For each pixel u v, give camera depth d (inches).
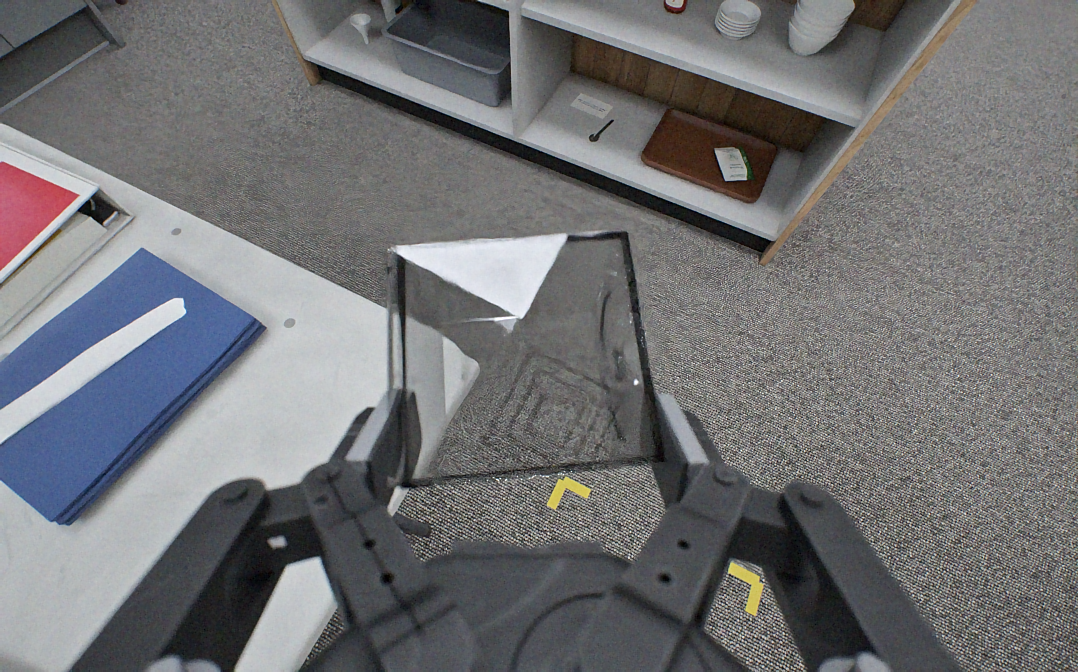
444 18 64.41
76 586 14.59
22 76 64.13
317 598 14.68
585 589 3.31
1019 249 59.45
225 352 17.42
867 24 45.81
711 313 53.65
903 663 2.86
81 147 61.49
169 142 62.44
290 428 17.01
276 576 4.25
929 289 56.21
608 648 2.61
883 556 42.84
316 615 14.52
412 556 3.25
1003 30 80.94
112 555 15.00
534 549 3.67
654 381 49.69
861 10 45.15
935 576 42.25
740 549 4.37
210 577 3.30
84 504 15.23
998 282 57.04
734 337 52.38
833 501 4.14
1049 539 44.01
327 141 63.54
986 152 67.18
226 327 17.63
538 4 45.58
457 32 65.17
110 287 18.24
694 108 60.93
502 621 3.08
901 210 61.67
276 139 63.37
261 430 16.94
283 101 66.72
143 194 21.57
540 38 52.18
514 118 56.03
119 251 20.12
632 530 43.07
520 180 61.65
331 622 39.07
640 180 56.01
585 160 57.16
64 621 14.18
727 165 55.21
